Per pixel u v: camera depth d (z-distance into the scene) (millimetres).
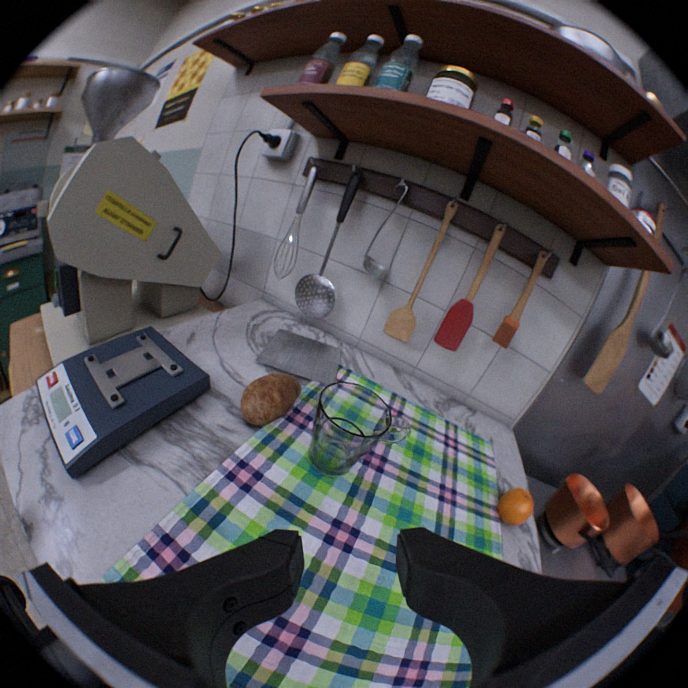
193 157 584
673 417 246
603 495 420
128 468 167
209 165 566
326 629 112
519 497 246
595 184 148
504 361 471
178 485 183
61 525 73
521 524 252
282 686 53
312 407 359
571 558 237
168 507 159
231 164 542
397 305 525
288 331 528
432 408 468
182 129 555
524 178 252
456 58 225
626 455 361
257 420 270
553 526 271
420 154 369
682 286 174
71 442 122
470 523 246
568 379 415
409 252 476
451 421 449
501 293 430
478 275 396
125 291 353
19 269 370
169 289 467
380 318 550
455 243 434
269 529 185
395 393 469
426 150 339
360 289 544
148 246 320
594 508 265
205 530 158
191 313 550
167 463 197
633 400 331
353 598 144
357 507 238
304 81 257
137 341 276
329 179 460
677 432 233
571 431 439
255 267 628
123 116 199
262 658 73
